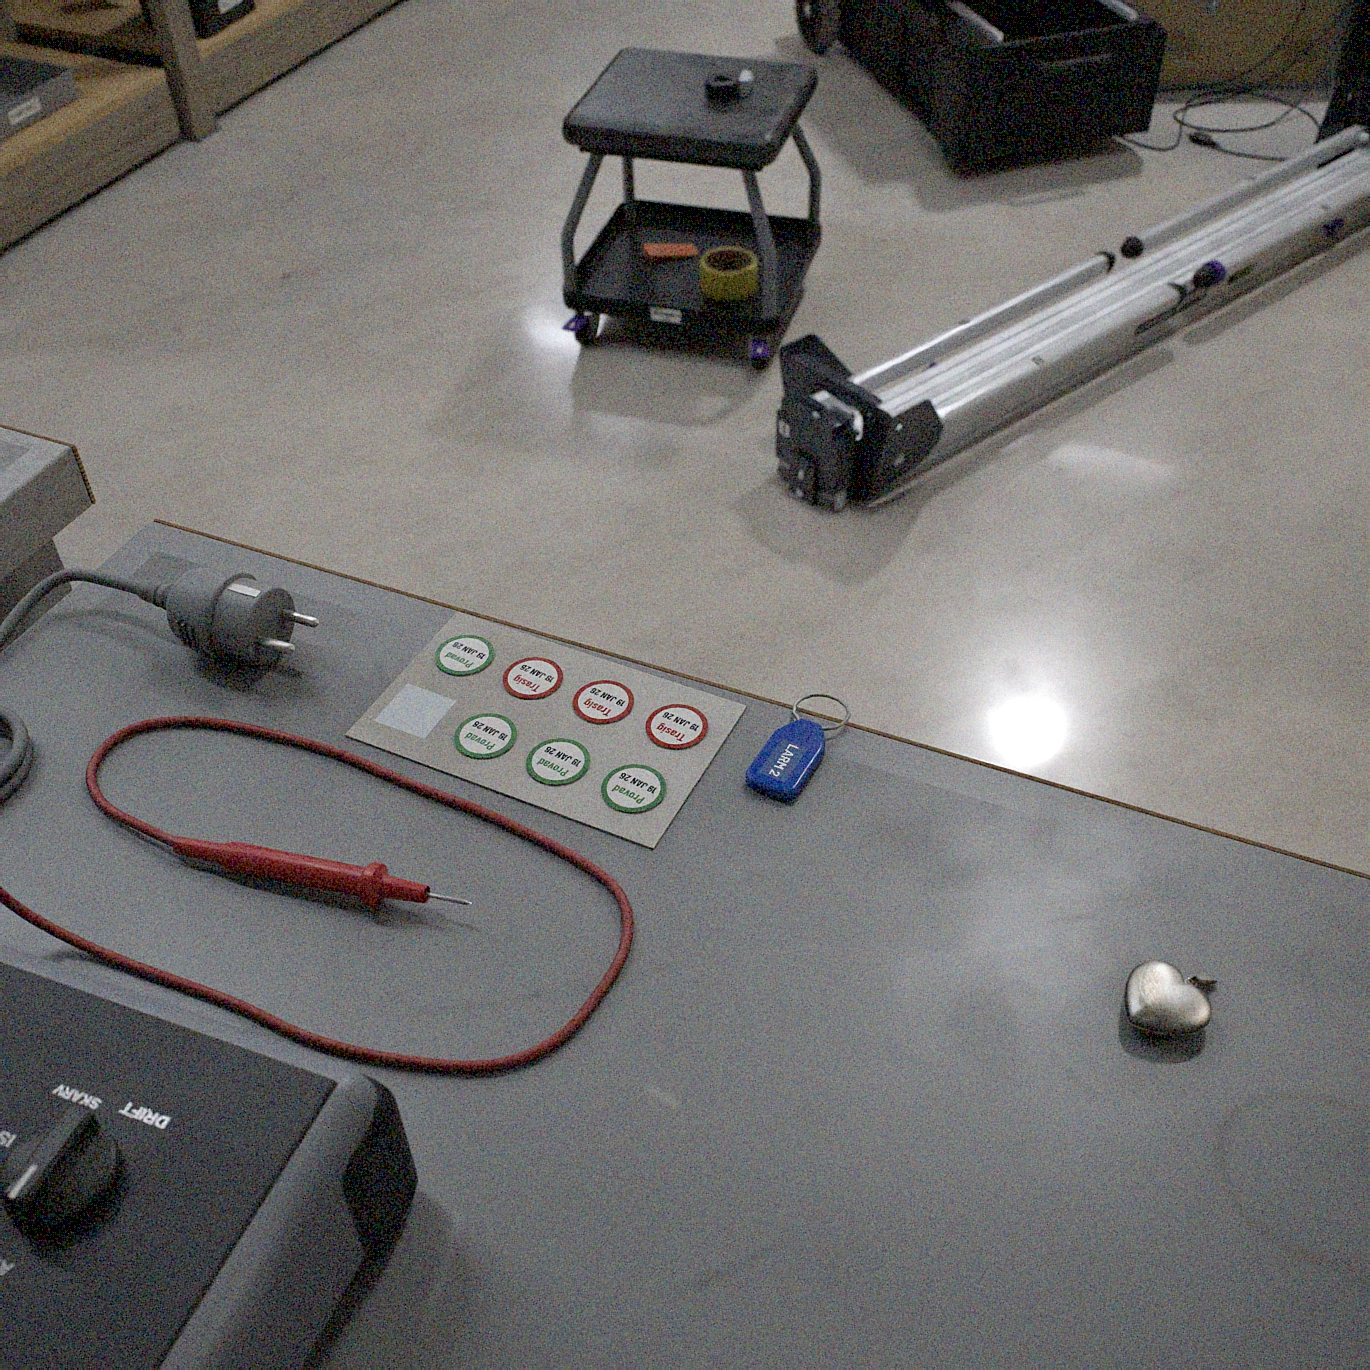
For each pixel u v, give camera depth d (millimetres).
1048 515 2227
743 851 599
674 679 672
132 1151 425
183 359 2583
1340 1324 460
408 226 2924
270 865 584
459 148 3176
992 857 595
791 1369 453
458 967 561
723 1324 463
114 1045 450
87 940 566
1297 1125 508
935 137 3054
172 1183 418
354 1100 440
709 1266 476
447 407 2462
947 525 2213
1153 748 1879
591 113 2339
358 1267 478
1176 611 2066
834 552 2172
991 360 2404
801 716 654
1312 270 2741
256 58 3344
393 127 3258
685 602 2097
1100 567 2137
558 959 563
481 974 558
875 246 2835
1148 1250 478
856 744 641
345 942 570
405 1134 469
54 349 2614
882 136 3184
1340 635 2025
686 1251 480
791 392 2256
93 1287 396
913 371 2518
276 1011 548
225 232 2919
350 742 647
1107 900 579
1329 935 565
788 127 2330
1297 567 2130
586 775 629
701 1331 461
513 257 2827
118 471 2347
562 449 2370
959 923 572
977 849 598
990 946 564
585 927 573
